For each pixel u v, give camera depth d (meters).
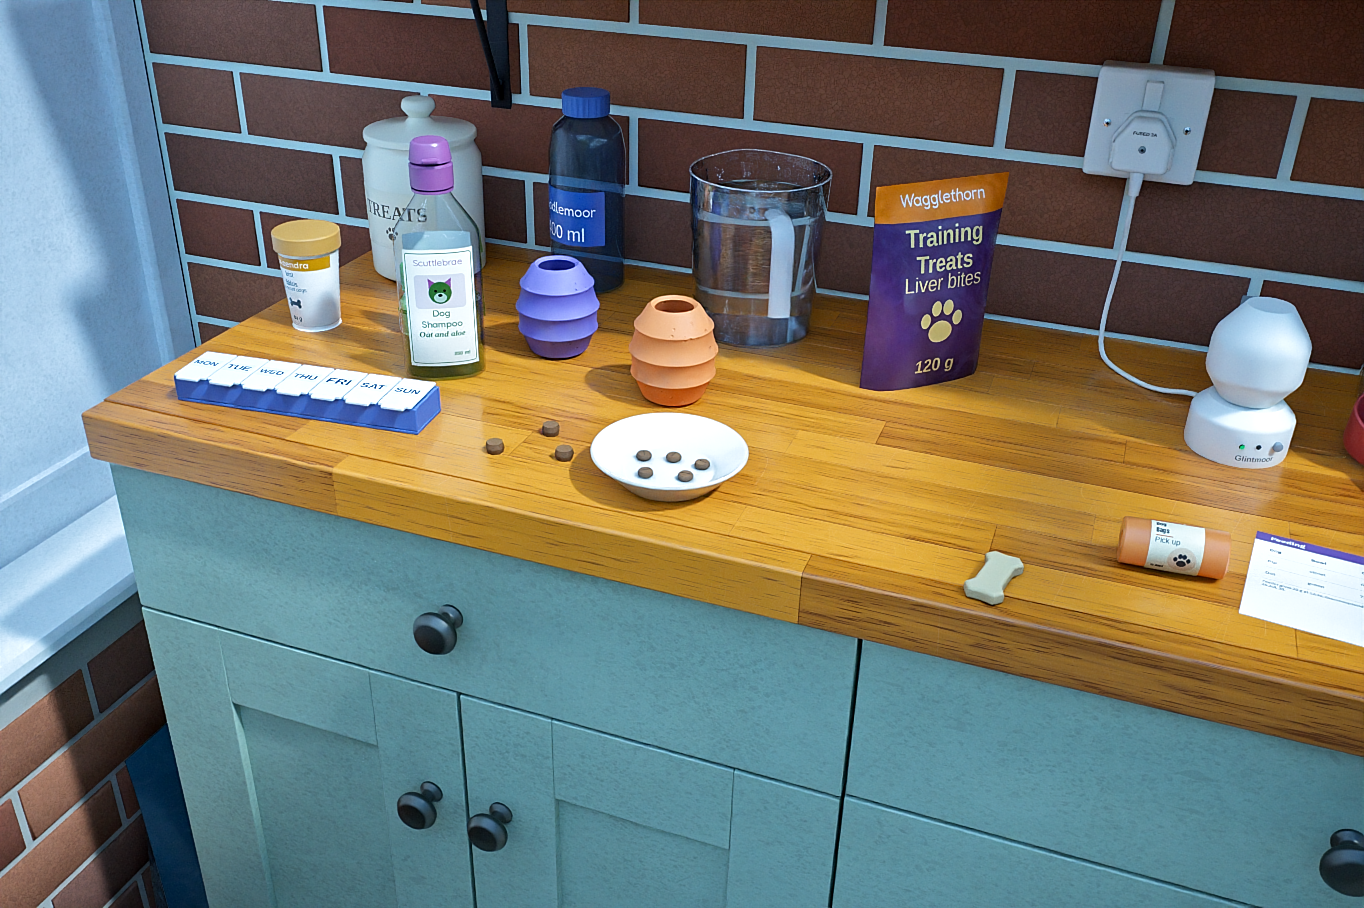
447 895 1.072
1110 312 1.099
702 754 0.893
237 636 1.017
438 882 1.068
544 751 0.949
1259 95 0.983
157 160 1.390
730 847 0.925
